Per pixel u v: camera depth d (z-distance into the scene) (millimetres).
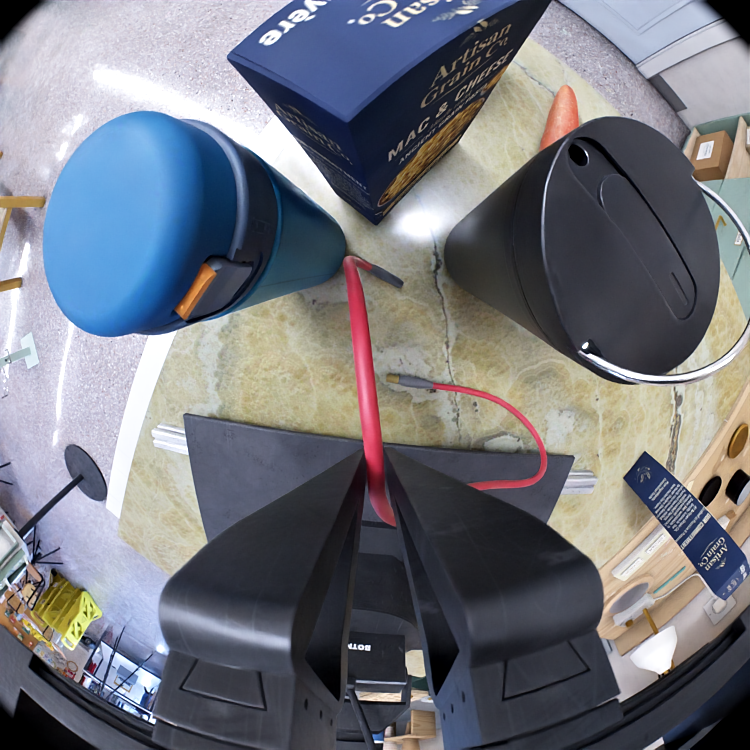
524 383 293
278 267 110
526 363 288
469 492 65
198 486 314
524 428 307
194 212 56
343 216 256
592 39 709
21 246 1096
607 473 323
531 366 288
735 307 248
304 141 115
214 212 62
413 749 661
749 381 333
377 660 233
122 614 2197
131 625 2269
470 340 284
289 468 300
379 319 281
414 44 51
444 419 307
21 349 1302
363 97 57
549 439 310
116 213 50
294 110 73
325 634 59
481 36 55
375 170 109
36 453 1556
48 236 52
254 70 54
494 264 114
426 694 695
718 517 432
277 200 94
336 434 316
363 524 309
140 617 2132
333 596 67
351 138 69
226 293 86
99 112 888
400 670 223
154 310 62
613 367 74
